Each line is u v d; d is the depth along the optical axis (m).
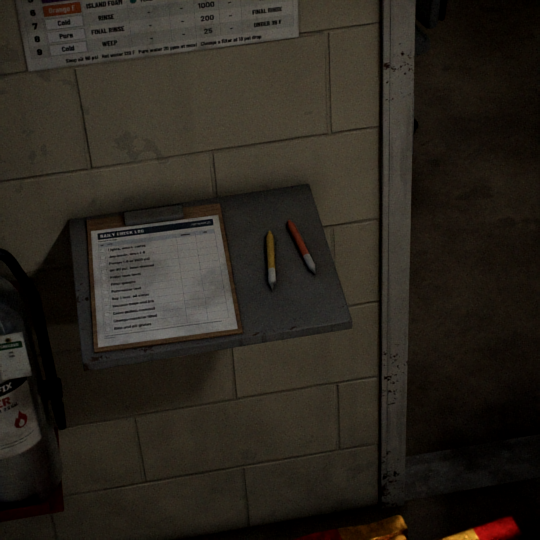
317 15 2.161
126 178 2.305
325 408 2.766
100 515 2.863
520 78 4.185
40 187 2.287
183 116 2.243
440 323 3.412
